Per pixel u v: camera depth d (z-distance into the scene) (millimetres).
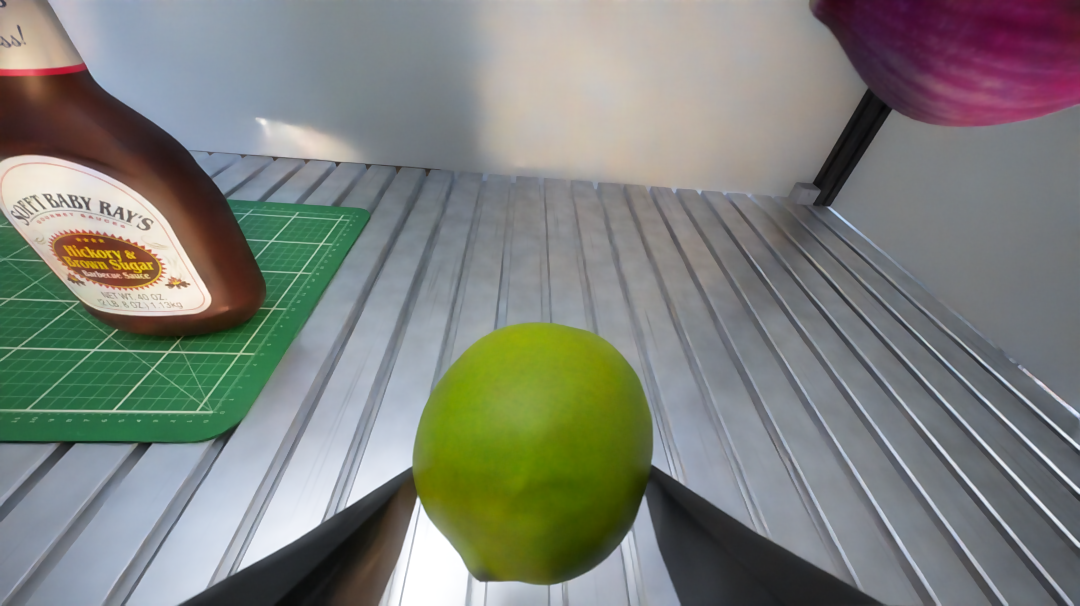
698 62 495
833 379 345
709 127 551
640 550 221
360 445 262
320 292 348
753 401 324
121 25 440
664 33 472
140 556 198
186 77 477
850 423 303
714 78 509
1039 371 362
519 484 80
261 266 366
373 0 436
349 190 512
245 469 232
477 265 406
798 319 394
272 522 212
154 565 193
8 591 181
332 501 225
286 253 384
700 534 83
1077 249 341
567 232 476
